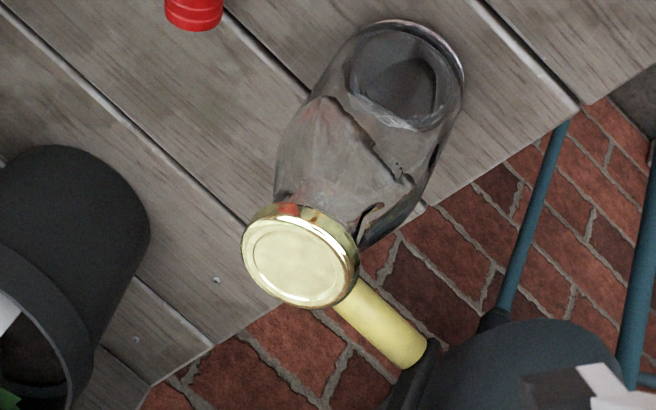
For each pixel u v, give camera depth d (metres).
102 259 0.544
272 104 0.509
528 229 1.015
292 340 0.845
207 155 0.547
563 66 0.437
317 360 0.853
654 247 0.649
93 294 0.533
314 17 0.468
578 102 0.451
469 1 0.434
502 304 0.935
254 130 0.524
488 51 0.446
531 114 0.458
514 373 0.593
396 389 0.618
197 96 0.524
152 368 0.691
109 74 0.536
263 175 0.541
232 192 0.558
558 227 1.182
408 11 0.448
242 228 0.574
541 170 1.093
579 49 0.429
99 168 0.573
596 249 1.213
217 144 0.540
